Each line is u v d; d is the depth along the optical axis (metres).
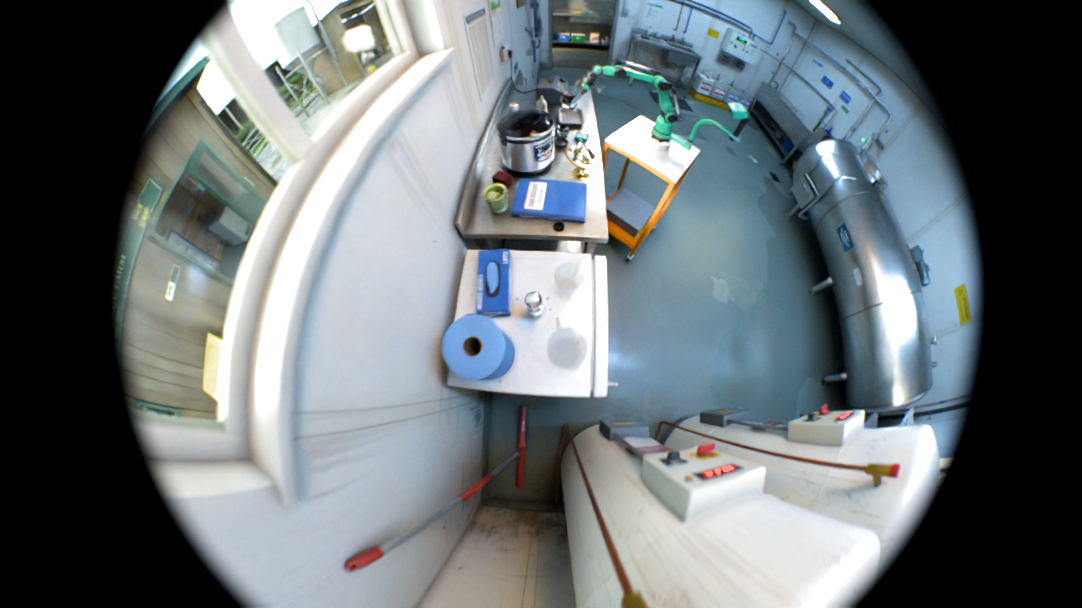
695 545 0.220
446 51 0.513
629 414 1.534
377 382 0.476
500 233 0.954
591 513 0.528
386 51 5.152
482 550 0.745
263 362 0.199
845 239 1.130
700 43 2.113
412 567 0.383
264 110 0.138
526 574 0.603
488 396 1.501
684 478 0.375
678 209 2.087
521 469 1.366
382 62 4.582
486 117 1.095
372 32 4.297
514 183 1.041
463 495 0.687
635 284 1.841
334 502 0.244
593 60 3.398
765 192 2.256
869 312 0.864
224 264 2.121
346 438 0.339
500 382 0.820
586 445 1.095
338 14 1.802
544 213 0.958
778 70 1.755
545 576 0.595
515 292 0.926
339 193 0.305
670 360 1.648
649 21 2.017
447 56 0.509
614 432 1.010
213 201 1.504
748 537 0.171
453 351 0.664
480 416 1.353
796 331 1.669
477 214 0.987
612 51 2.715
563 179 1.045
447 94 0.642
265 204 1.541
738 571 0.117
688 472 0.407
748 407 1.485
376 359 0.480
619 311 1.774
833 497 0.184
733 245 1.968
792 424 0.539
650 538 0.299
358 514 0.293
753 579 0.087
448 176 0.800
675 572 0.184
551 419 1.537
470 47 0.672
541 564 0.682
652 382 1.602
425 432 0.687
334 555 0.167
